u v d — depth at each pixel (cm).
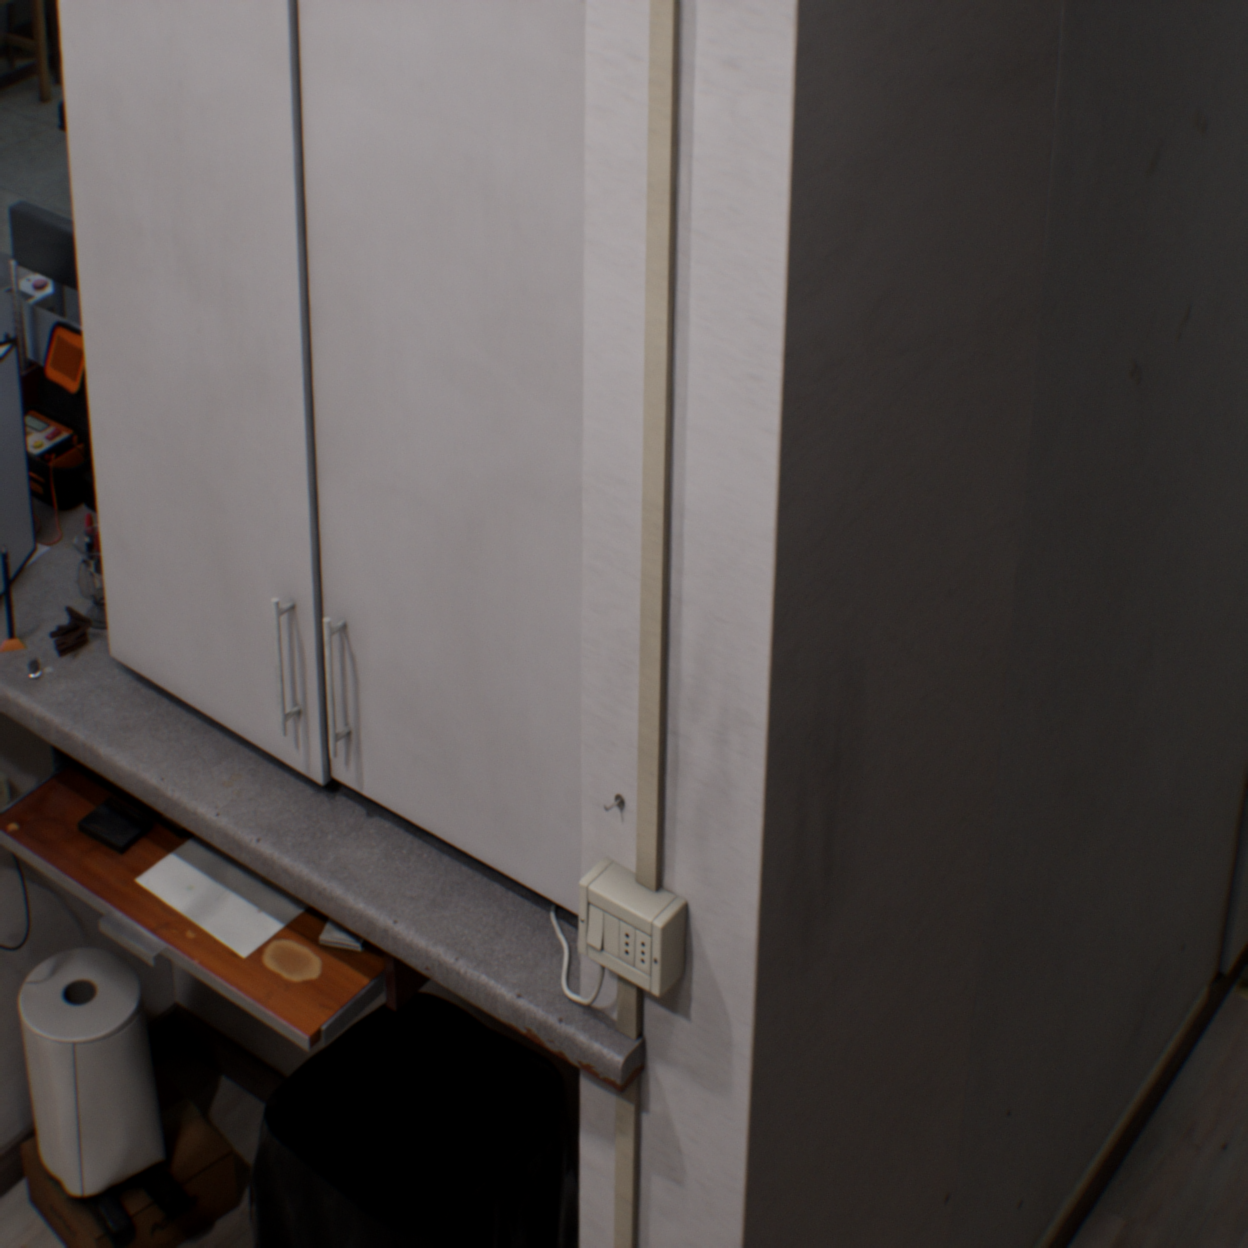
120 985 365.4
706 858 246.8
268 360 274.8
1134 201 287.0
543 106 236.0
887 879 272.8
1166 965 392.2
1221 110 307.3
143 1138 368.4
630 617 242.0
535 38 233.6
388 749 286.5
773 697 234.5
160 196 278.3
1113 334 292.0
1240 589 372.4
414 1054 347.9
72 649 323.3
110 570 311.7
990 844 300.4
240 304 274.8
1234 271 328.9
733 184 214.8
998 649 284.6
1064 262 271.8
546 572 258.5
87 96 281.5
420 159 249.4
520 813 274.8
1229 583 365.9
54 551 345.4
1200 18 291.8
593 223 227.1
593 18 218.5
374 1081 345.2
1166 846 372.7
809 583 234.9
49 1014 359.4
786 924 251.4
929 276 240.9
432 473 264.8
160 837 311.5
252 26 257.5
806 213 214.7
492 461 258.0
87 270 293.1
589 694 249.7
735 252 217.3
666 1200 270.2
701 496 230.2
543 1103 332.7
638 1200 273.5
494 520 260.9
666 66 213.2
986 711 286.5
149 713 311.9
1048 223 264.7
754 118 210.7
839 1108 278.8
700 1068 258.6
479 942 275.3
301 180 262.2
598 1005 266.0
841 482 235.3
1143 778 351.7
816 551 234.4
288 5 252.7
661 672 240.5
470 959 272.8
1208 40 296.3
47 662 321.4
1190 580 347.0
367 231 258.3
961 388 255.1
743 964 248.7
